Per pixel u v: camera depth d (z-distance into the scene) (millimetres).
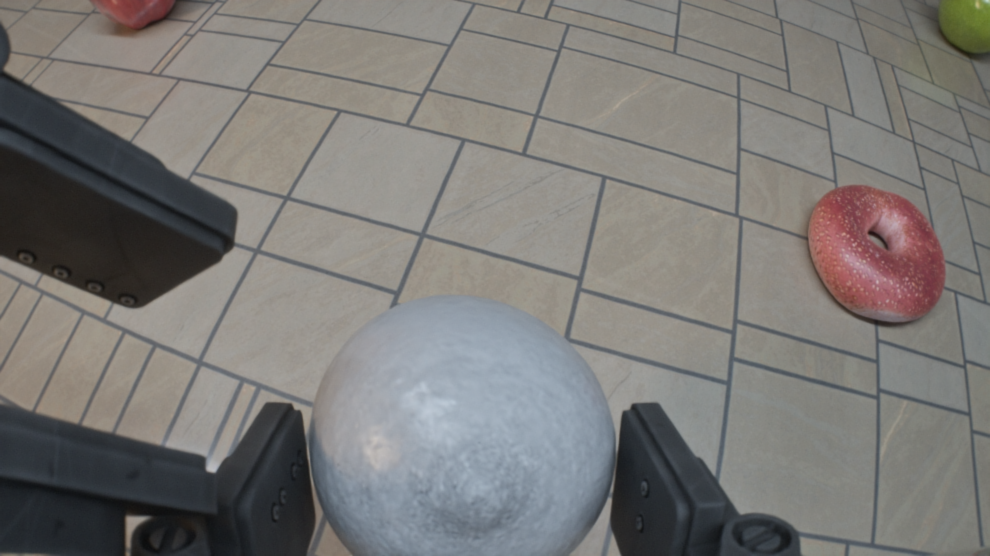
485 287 275
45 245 71
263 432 104
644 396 253
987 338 281
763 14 420
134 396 233
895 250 288
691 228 302
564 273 282
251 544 84
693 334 270
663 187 314
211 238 77
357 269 275
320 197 295
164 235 73
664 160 325
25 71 340
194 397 236
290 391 242
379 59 352
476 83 345
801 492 233
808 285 289
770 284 288
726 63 378
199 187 75
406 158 311
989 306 293
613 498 126
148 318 253
